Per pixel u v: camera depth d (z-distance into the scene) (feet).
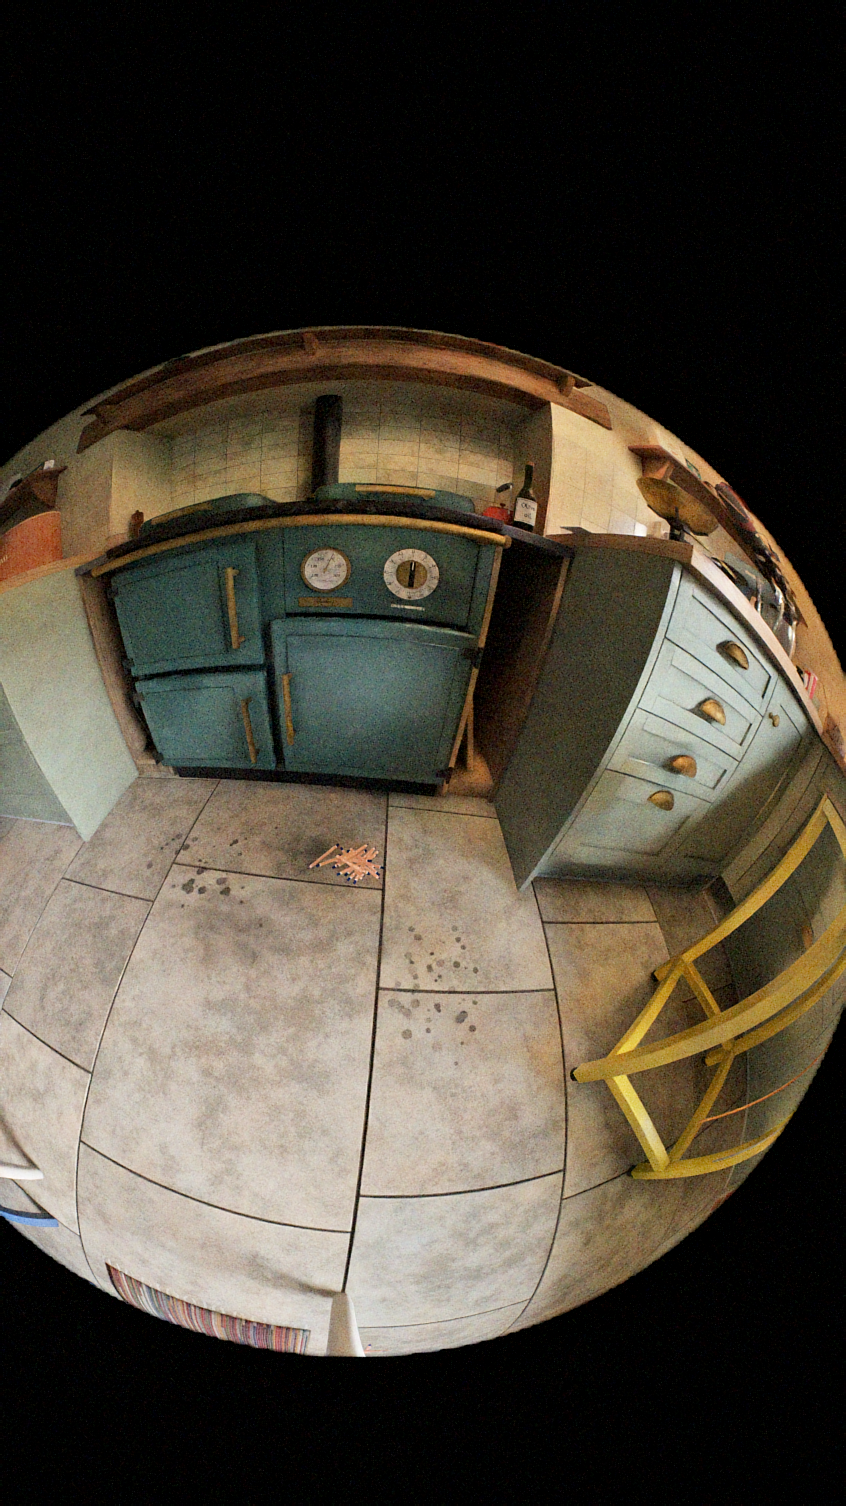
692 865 2.175
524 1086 1.609
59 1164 0.754
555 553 1.531
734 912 1.232
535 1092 1.567
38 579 1.220
